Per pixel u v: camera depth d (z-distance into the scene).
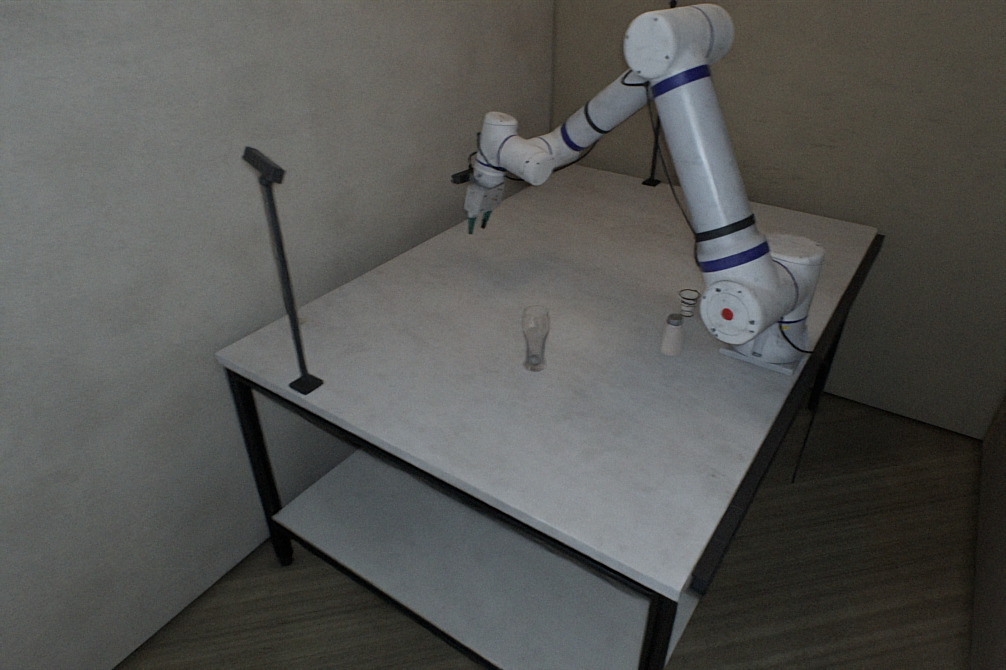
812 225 2.498
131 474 1.772
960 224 2.426
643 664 1.328
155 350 1.725
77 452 1.626
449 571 1.906
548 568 1.915
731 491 1.357
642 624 1.766
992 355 2.566
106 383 1.638
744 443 1.479
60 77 1.361
